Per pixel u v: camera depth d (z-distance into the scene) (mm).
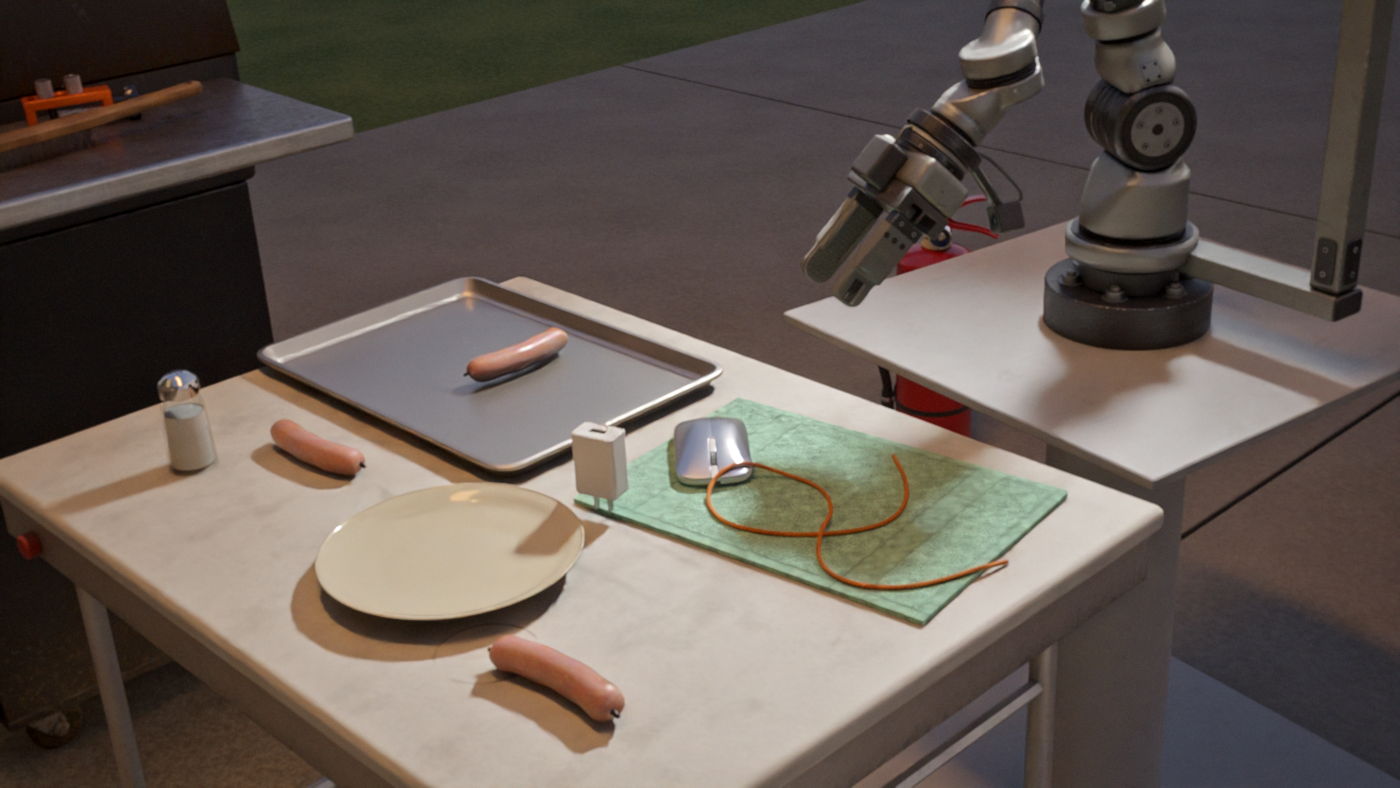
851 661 1115
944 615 1161
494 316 1703
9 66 1871
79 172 1693
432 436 1416
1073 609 1247
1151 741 1903
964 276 1878
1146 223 1646
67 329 2003
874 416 1454
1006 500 1297
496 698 1095
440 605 1188
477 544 1268
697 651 1134
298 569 1259
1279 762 2056
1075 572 1215
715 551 1252
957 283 1860
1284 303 1588
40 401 2006
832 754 1072
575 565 1245
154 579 1255
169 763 2172
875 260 1339
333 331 1659
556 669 1082
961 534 1253
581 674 1071
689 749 1036
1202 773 2043
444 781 1018
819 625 1157
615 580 1223
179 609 1219
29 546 1409
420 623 1182
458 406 1508
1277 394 1565
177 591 1238
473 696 1098
